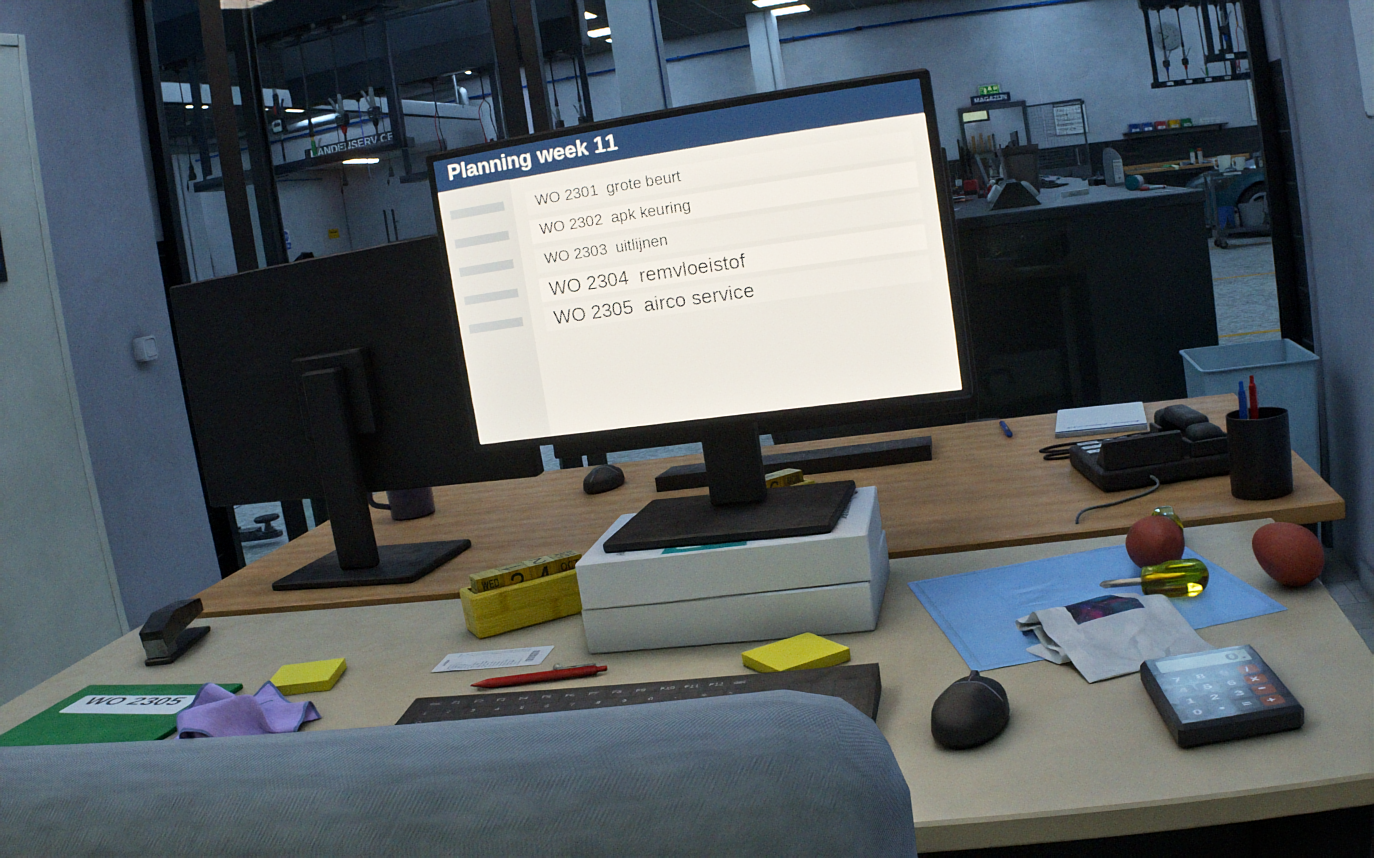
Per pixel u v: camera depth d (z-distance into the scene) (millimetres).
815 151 1350
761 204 1374
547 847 307
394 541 2153
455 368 1886
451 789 317
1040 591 1399
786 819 300
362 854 314
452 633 1585
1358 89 2814
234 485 2038
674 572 1391
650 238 1407
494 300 1461
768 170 1365
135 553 3987
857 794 304
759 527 1390
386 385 1923
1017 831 920
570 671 1359
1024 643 1254
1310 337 3642
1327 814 1085
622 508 2139
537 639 1513
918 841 936
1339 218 3193
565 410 1468
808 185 1358
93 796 332
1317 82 3182
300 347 1951
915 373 1373
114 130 4041
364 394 1902
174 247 4421
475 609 1536
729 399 1424
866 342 1378
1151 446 1744
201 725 1252
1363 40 2686
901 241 1349
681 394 1435
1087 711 1073
